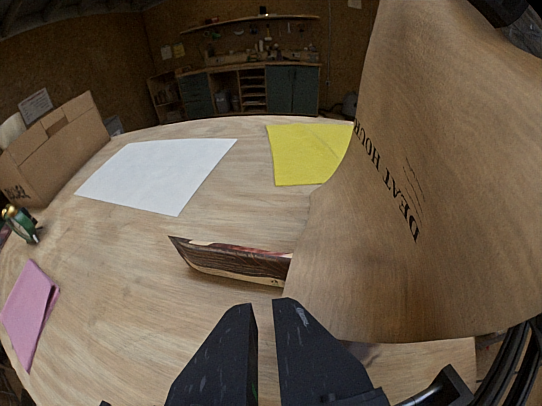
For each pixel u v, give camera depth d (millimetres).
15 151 220
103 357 147
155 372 144
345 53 2097
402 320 101
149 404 121
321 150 352
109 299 195
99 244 255
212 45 2298
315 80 2135
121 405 115
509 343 74
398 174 109
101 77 1660
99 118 510
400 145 90
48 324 162
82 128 447
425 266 89
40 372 109
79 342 154
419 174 71
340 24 1721
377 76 98
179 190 316
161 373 144
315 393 52
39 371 110
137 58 2140
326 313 124
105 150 533
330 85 2609
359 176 191
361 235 168
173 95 2700
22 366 101
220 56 2375
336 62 2262
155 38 2133
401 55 50
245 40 2202
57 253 250
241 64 2098
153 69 2619
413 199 93
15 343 117
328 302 128
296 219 256
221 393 58
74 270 225
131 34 1746
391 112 90
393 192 128
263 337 167
